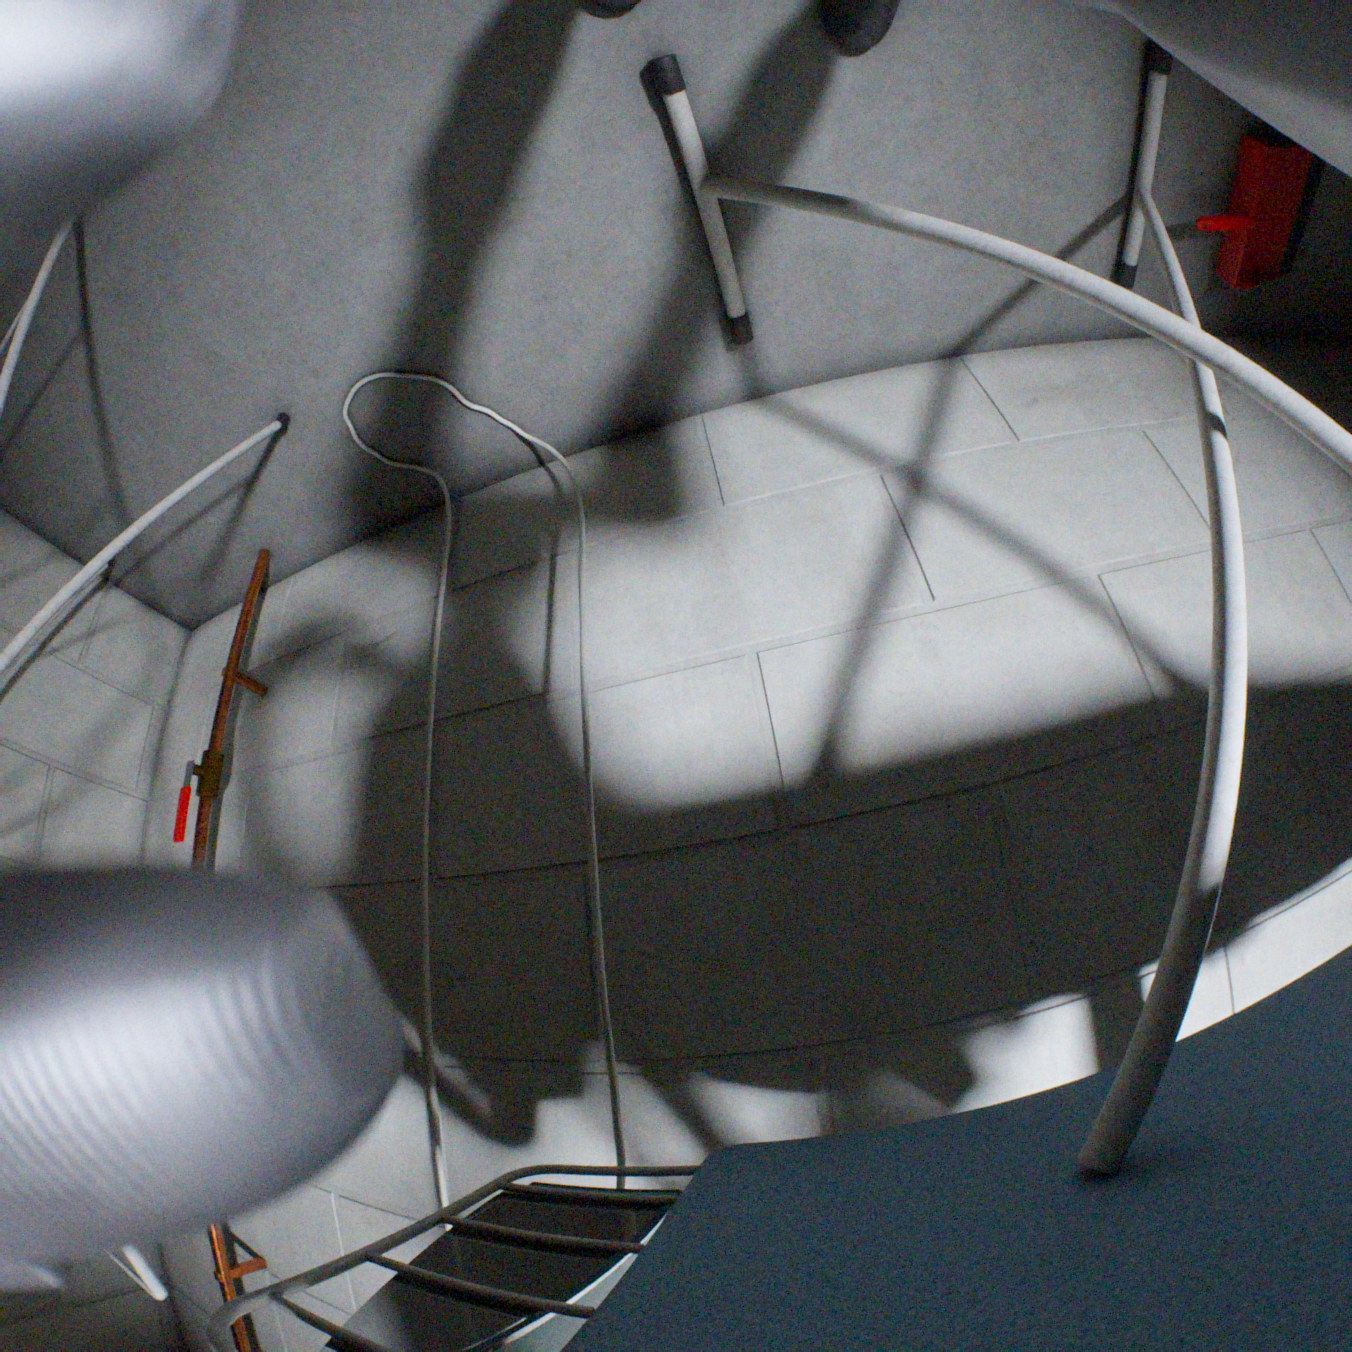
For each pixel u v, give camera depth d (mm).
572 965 528
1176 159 327
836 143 423
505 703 677
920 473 626
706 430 758
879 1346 95
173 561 853
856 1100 404
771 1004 461
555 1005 516
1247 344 534
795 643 593
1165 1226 92
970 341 662
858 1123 395
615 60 336
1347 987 158
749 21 299
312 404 654
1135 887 392
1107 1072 256
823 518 642
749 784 548
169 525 773
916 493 617
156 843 822
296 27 224
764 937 488
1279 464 460
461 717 692
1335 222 281
